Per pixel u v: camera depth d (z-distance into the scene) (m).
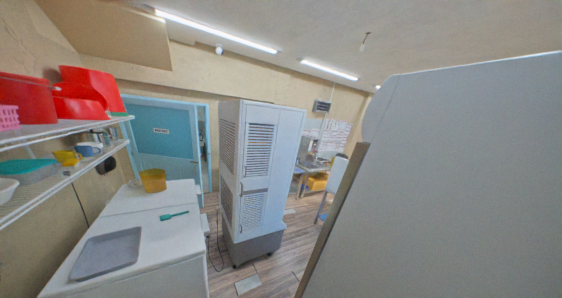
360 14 1.043
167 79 1.901
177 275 0.965
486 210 0.321
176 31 1.560
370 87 2.930
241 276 1.538
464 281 0.357
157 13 1.251
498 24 0.998
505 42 1.171
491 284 0.325
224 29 1.422
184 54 1.864
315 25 1.216
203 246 0.991
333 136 3.873
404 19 1.045
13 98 0.610
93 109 0.994
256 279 1.529
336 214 0.663
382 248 0.509
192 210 1.326
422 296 0.429
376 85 2.704
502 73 0.289
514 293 0.302
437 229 0.389
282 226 1.532
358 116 3.875
